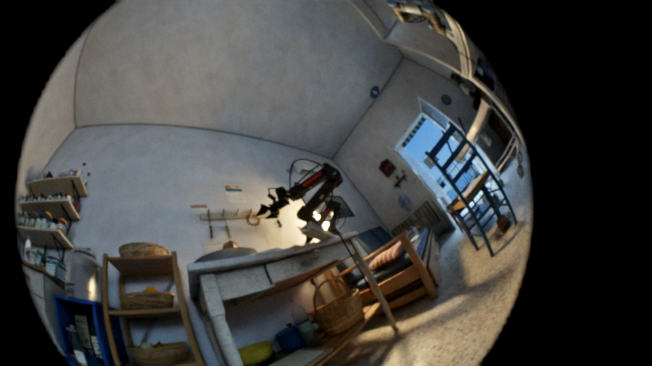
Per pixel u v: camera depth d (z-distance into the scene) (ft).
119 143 4.408
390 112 8.930
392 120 8.944
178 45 3.738
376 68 7.322
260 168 7.521
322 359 1.529
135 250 2.170
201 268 1.568
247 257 1.924
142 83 4.283
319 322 2.496
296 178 8.426
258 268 2.068
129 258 1.958
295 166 9.087
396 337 1.862
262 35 4.703
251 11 3.445
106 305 1.235
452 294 1.542
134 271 2.296
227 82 6.276
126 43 2.169
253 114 8.343
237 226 4.789
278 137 10.348
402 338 1.687
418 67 5.652
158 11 1.703
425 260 2.727
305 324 2.368
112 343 0.898
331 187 2.532
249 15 3.618
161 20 2.232
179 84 5.321
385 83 8.549
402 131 8.454
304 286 4.361
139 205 3.575
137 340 1.633
